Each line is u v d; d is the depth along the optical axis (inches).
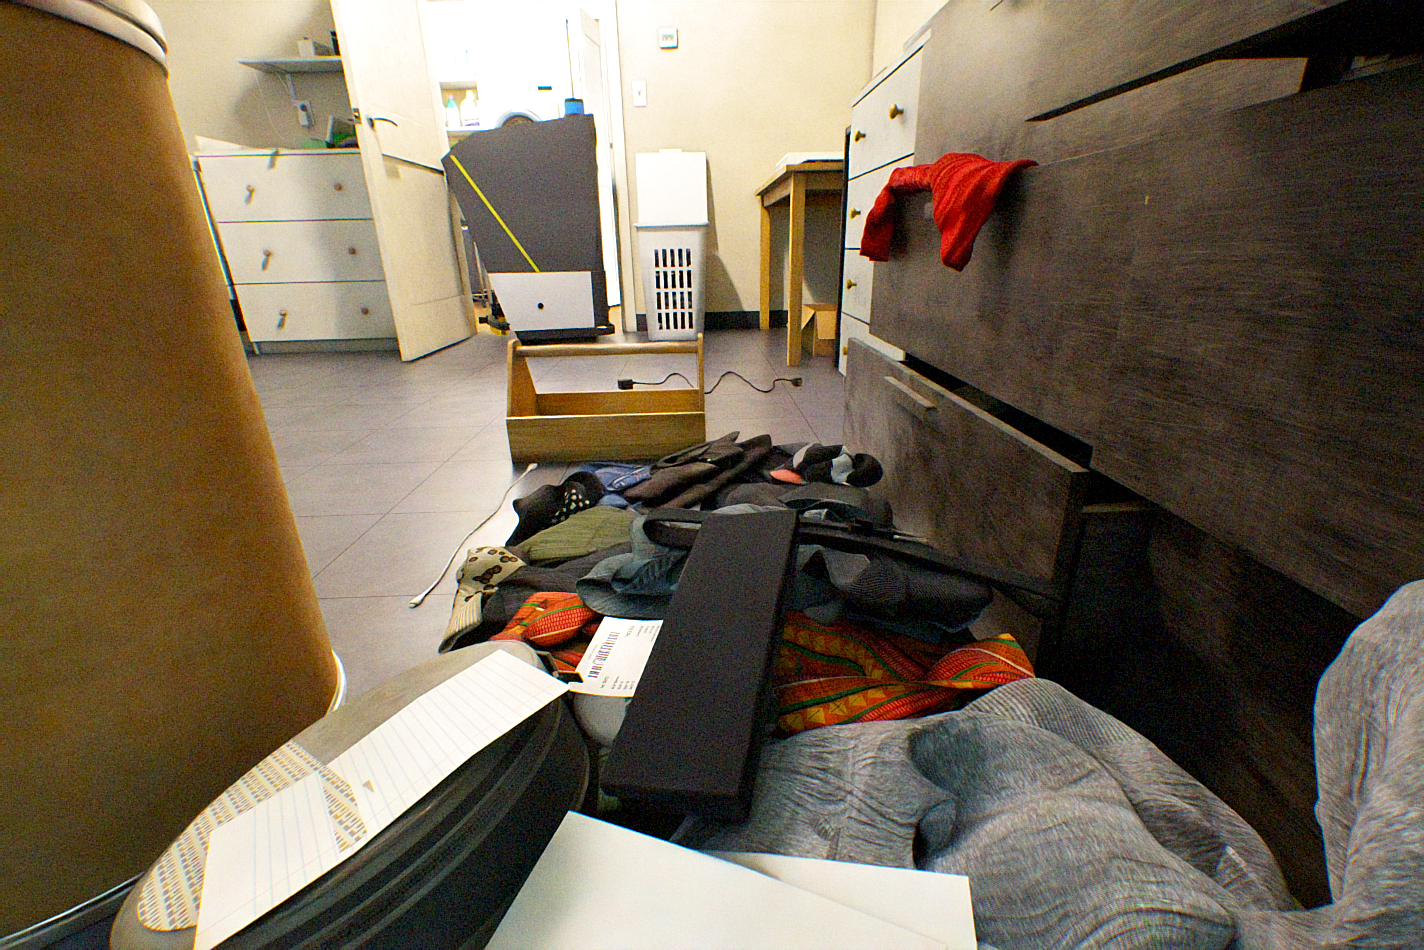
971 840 12.87
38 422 15.47
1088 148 26.30
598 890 13.42
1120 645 24.58
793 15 121.79
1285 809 16.99
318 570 38.40
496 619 29.16
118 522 17.17
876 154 61.50
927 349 38.56
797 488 39.63
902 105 53.59
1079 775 13.50
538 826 14.75
